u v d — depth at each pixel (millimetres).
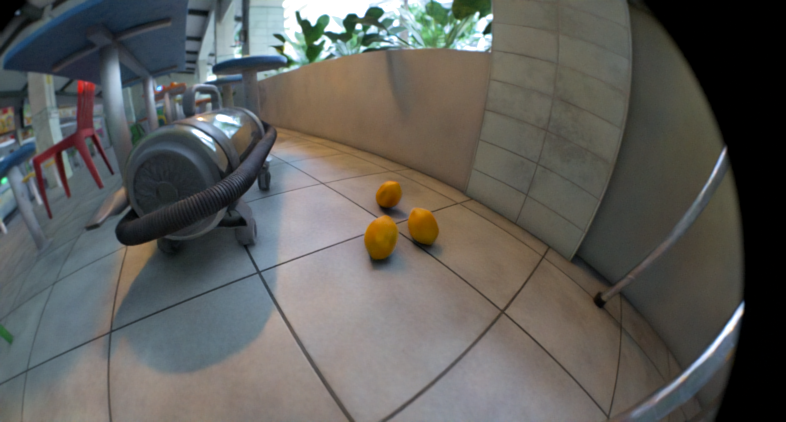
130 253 436
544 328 295
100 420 163
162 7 271
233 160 326
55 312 273
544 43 230
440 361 272
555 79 272
